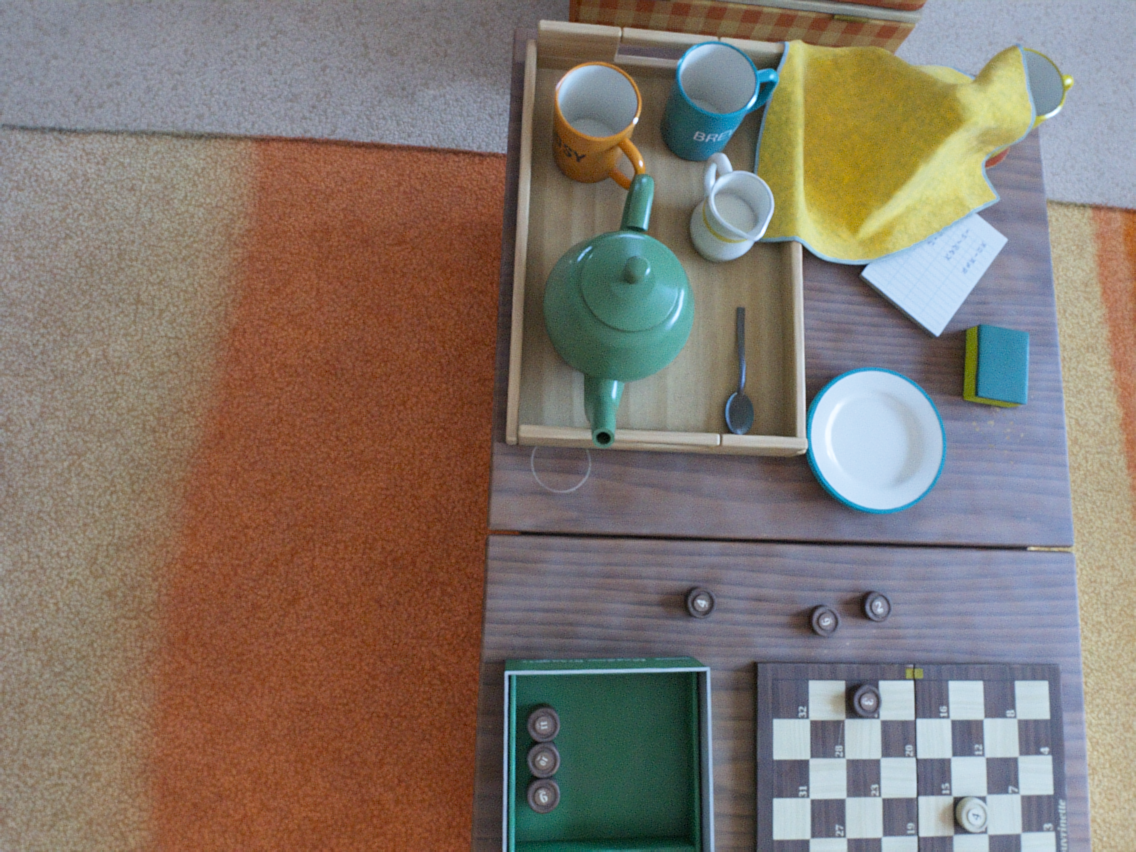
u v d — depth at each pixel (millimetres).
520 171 709
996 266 785
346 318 1163
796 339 707
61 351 1112
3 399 1093
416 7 1272
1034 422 760
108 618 1056
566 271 620
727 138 728
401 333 1167
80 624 1050
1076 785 701
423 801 1057
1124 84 1389
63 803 1010
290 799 1039
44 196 1149
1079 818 696
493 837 645
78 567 1064
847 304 761
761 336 739
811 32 1011
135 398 1111
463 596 1110
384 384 1150
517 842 636
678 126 714
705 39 718
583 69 671
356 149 1210
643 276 567
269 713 1056
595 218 743
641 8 978
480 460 1145
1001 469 747
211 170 1181
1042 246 795
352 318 1164
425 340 1168
